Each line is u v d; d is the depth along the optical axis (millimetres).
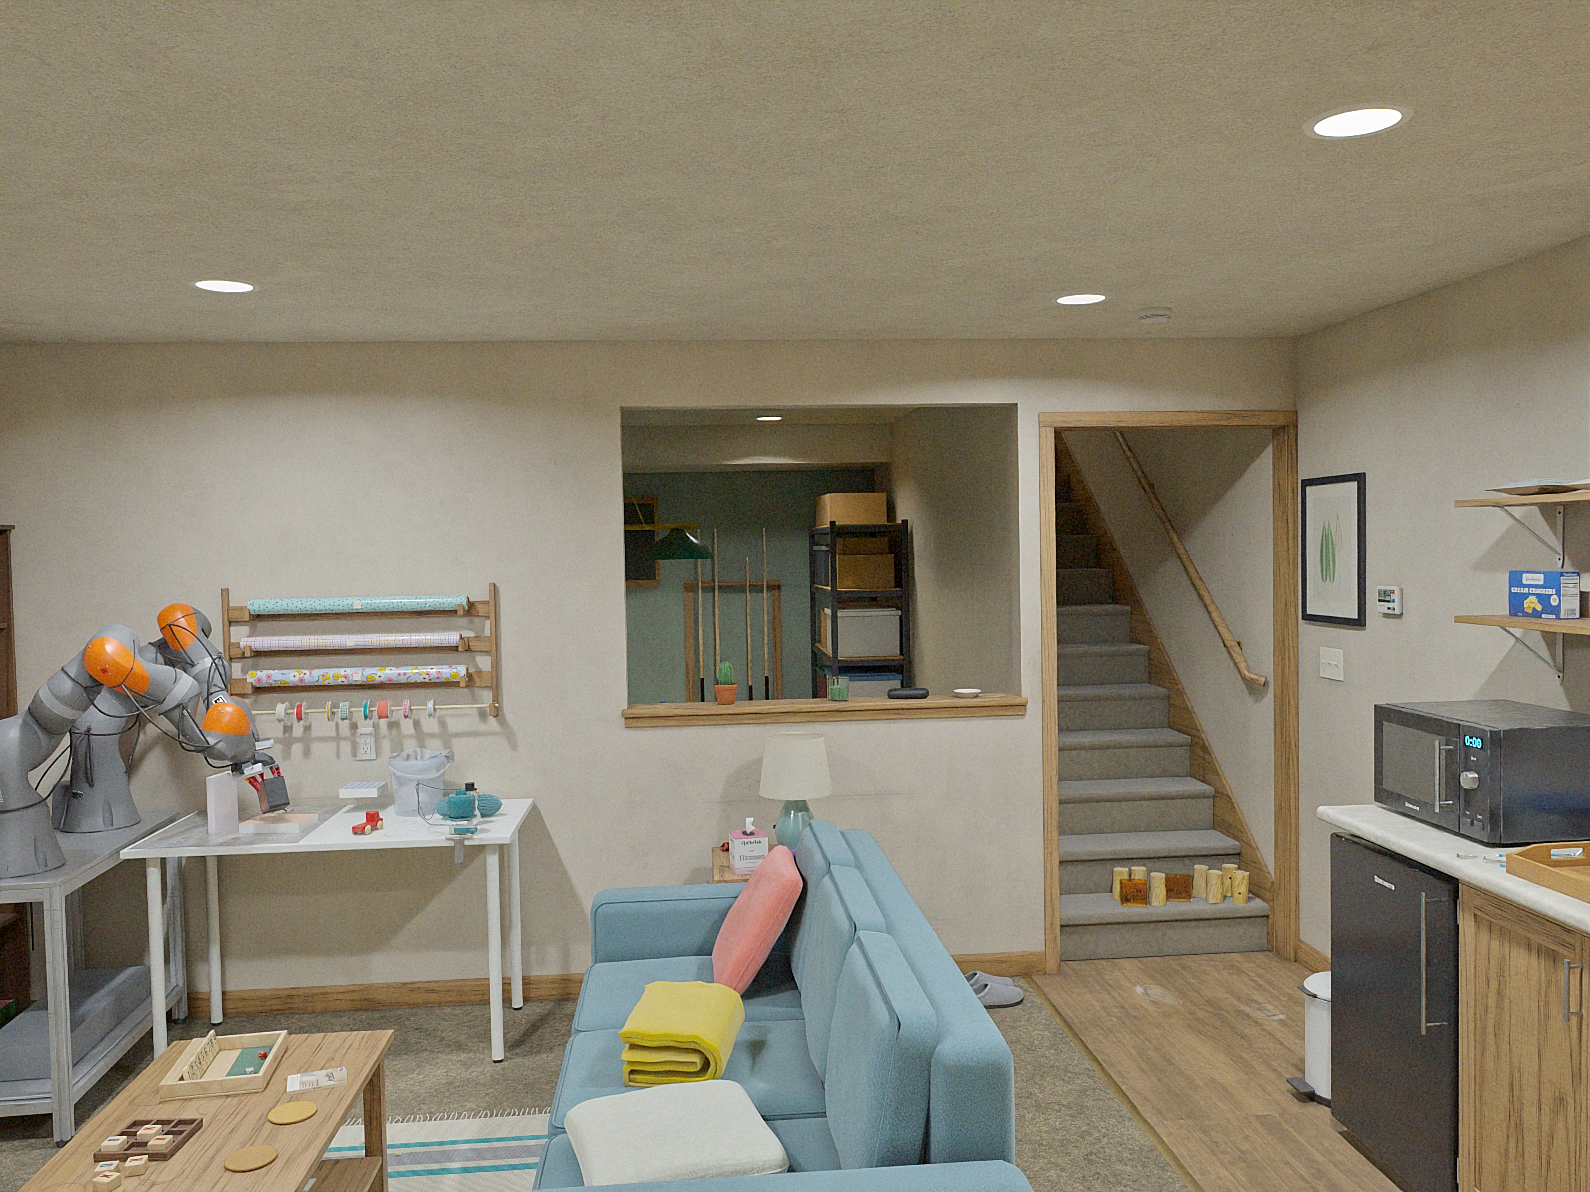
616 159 2413
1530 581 3244
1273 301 3983
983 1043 2141
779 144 2343
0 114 2107
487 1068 3941
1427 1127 2962
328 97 2059
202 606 4385
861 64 1963
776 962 3619
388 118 2163
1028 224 2964
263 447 4384
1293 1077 3660
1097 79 2046
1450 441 3771
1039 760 4678
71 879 3526
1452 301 3746
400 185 2555
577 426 4479
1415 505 3960
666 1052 2766
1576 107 2225
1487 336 3587
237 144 2283
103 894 4391
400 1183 3219
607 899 3760
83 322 3945
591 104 2115
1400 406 4030
